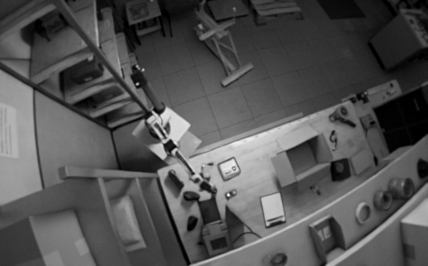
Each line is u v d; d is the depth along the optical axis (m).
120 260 0.518
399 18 1.932
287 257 0.674
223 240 1.120
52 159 1.014
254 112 2.363
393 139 1.498
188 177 1.322
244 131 2.311
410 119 1.253
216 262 0.661
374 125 1.631
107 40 1.419
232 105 2.363
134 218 0.885
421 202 0.396
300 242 0.687
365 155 1.387
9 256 0.314
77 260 0.437
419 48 1.824
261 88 2.428
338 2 2.897
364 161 1.377
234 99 2.379
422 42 1.758
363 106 1.661
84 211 0.539
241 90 2.407
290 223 1.292
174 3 2.076
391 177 0.756
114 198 0.909
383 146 1.596
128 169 2.160
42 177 0.876
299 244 0.685
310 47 2.612
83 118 1.590
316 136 1.282
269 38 2.592
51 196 0.538
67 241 0.437
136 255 0.861
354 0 2.978
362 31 2.800
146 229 0.891
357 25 2.819
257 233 1.271
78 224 0.523
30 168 0.799
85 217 0.536
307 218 0.707
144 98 2.181
